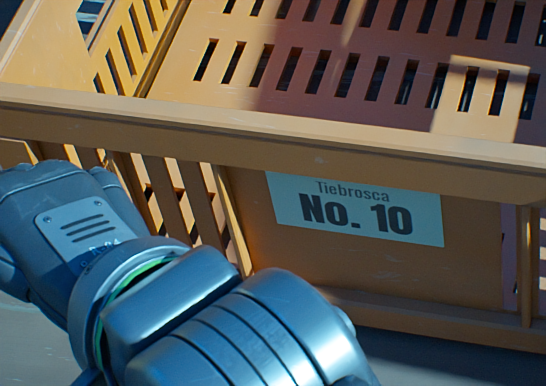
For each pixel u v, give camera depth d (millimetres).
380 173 649
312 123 647
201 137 668
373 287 743
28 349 798
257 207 716
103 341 520
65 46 773
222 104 878
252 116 655
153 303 495
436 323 736
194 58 909
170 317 493
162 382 454
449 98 852
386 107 855
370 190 675
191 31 926
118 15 837
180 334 473
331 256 731
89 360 522
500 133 828
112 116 675
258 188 702
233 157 673
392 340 764
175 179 843
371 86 890
